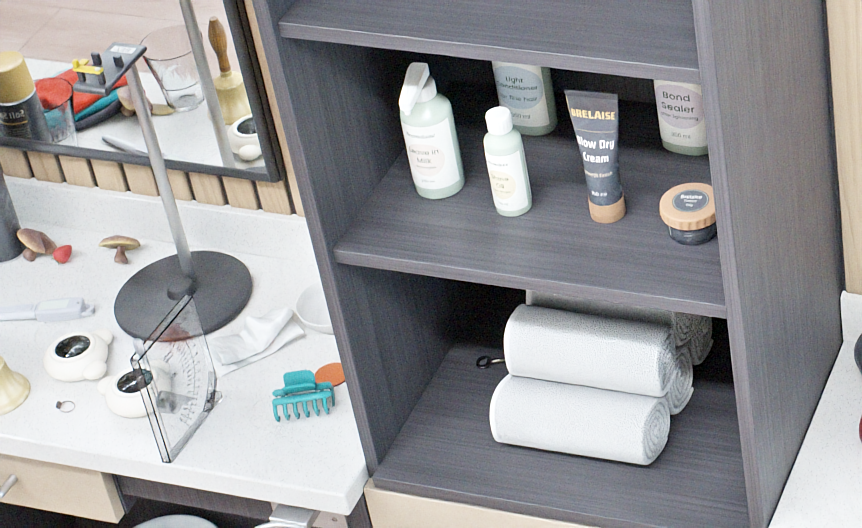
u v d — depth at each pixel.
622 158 2.541
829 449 2.585
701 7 2.086
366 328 2.544
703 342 2.706
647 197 2.478
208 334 2.834
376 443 2.603
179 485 2.719
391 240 2.446
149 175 2.945
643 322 2.576
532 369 2.575
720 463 2.579
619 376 2.541
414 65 2.436
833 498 2.520
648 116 2.606
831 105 2.552
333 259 2.446
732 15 2.156
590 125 2.385
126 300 2.881
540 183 2.513
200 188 2.931
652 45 2.184
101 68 2.624
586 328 2.562
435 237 2.445
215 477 2.629
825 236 2.603
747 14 2.203
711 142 2.178
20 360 2.817
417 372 2.692
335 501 2.589
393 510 2.625
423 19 2.252
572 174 2.523
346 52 2.422
